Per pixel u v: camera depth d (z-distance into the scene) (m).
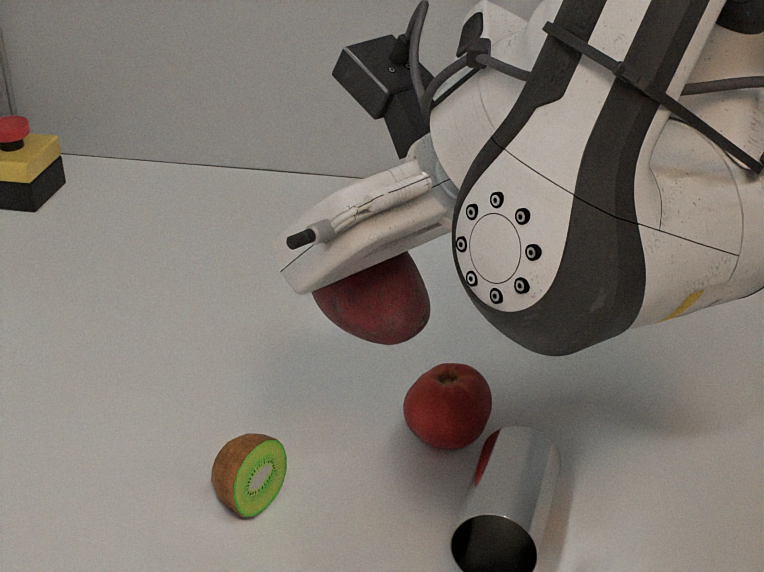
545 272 0.579
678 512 0.922
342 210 0.717
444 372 0.981
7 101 1.436
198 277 1.225
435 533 0.914
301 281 0.761
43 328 1.161
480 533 0.895
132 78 1.399
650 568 0.876
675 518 0.917
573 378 1.064
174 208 1.345
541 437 0.916
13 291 1.217
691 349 1.092
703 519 0.915
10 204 1.352
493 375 1.072
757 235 0.638
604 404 1.033
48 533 0.930
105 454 1.005
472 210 0.602
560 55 0.574
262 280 1.216
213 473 0.922
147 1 1.351
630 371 1.069
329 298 0.851
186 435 1.021
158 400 1.062
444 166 0.736
